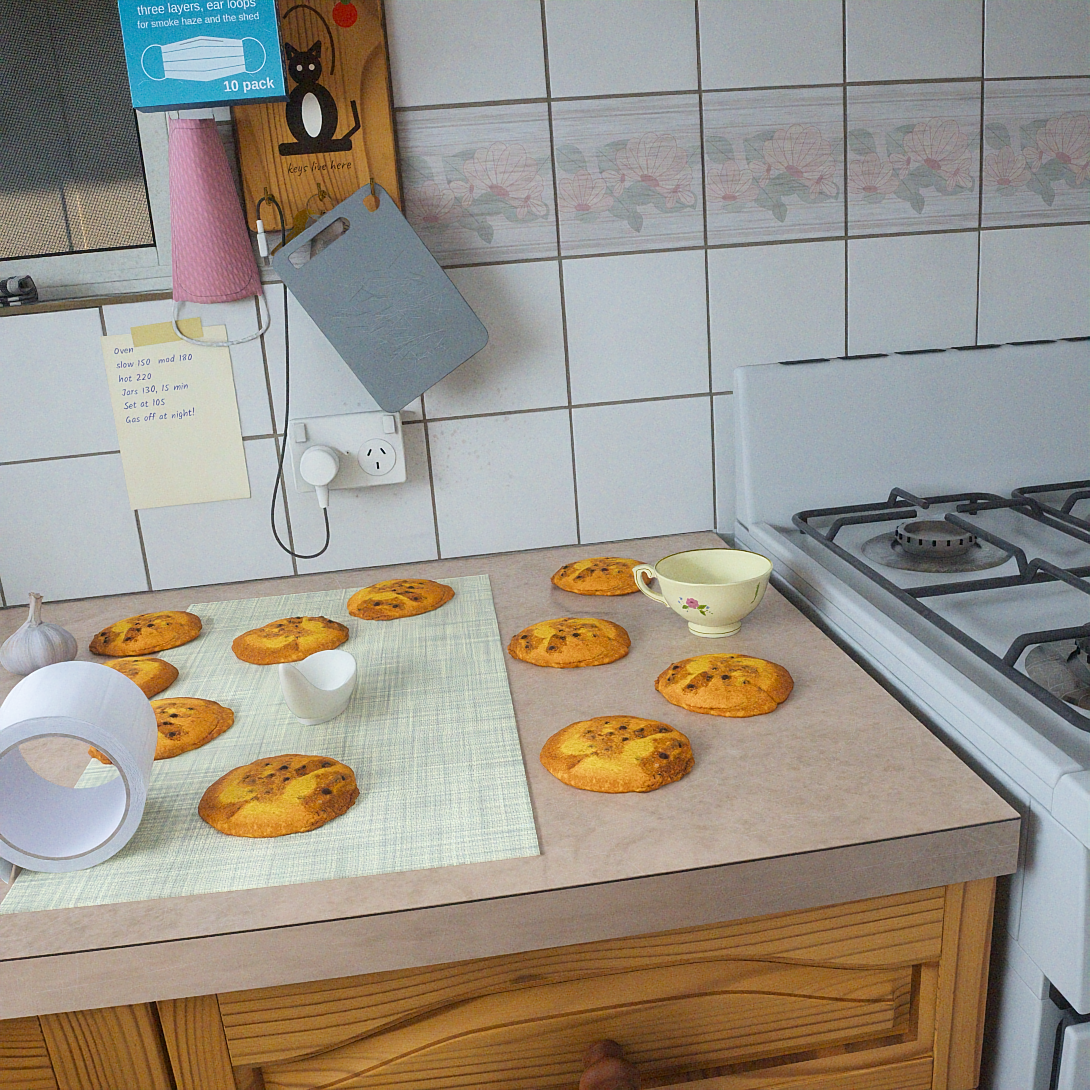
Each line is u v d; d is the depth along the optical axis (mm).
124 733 607
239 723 789
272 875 592
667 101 1055
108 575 1110
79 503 1086
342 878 587
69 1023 570
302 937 553
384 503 1129
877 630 807
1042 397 1124
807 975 637
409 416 1107
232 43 909
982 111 1100
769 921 610
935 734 726
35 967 538
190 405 1073
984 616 839
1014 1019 651
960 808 607
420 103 1025
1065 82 1101
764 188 1091
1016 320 1166
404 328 1026
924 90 1085
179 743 747
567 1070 620
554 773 678
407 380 1039
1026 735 622
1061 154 1122
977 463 1127
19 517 1081
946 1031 651
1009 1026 658
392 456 1089
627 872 573
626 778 655
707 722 739
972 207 1125
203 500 1101
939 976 639
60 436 1065
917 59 1075
